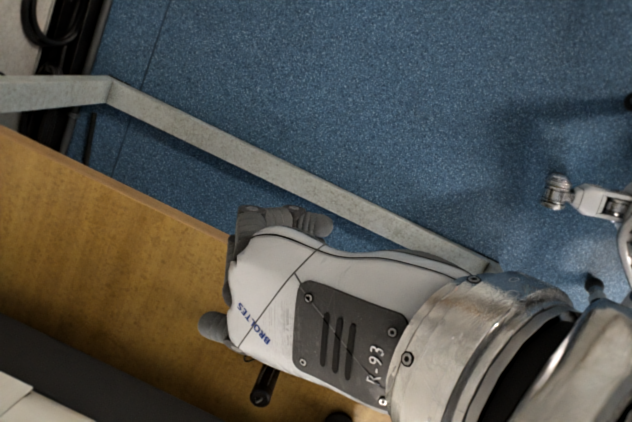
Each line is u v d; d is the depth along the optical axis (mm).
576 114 1263
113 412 589
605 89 1239
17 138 644
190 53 1347
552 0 1202
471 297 131
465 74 1272
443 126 1313
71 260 668
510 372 119
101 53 1379
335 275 164
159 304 669
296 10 1283
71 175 635
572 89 1249
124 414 593
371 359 152
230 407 698
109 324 688
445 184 1353
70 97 1196
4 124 1316
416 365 127
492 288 132
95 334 695
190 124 1352
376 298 154
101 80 1299
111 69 1388
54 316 696
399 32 1265
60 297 686
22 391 519
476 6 1227
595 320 115
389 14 1257
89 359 646
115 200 636
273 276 172
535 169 1312
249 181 1423
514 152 1307
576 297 1390
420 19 1251
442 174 1347
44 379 589
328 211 1416
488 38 1242
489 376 118
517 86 1263
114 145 1447
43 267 677
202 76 1360
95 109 1425
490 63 1257
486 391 117
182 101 1386
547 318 124
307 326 166
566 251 1359
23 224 663
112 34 1361
